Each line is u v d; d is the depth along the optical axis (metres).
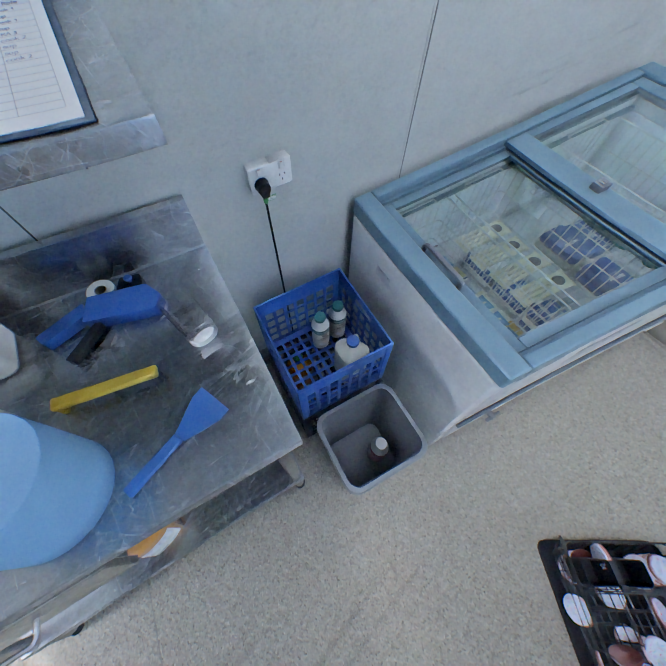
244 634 1.311
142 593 1.379
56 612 0.753
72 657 1.316
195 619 1.336
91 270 0.898
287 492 1.501
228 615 1.335
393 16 0.824
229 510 1.284
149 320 0.878
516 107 1.250
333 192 1.126
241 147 0.870
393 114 1.015
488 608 1.320
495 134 1.213
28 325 0.884
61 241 0.812
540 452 1.546
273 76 0.789
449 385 1.075
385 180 1.201
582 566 1.234
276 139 0.898
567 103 1.259
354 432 1.592
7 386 0.813
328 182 1.084
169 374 0.807
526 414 1.619
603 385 1.673
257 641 1.301
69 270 0.873
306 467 1.542
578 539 1.407
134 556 0.792
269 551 1.412
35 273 0.844
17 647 1.096
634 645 1.266
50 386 0.808
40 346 0.856
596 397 1.648
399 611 1.321
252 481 1.323
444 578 1.358
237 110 0.804
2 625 0.640
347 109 0.932
